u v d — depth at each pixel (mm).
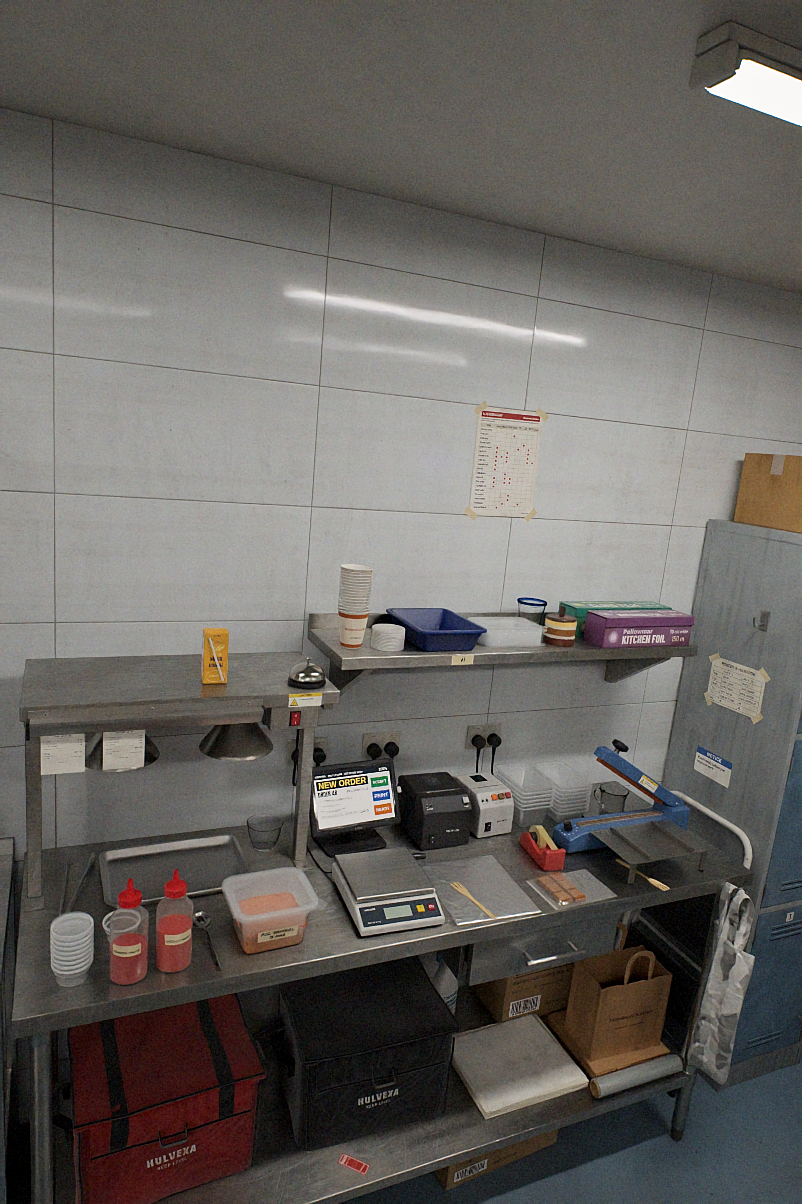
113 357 1712
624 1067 2210
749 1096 2480
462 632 1908
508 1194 2078
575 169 1578
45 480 1713
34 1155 1463
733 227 1856
